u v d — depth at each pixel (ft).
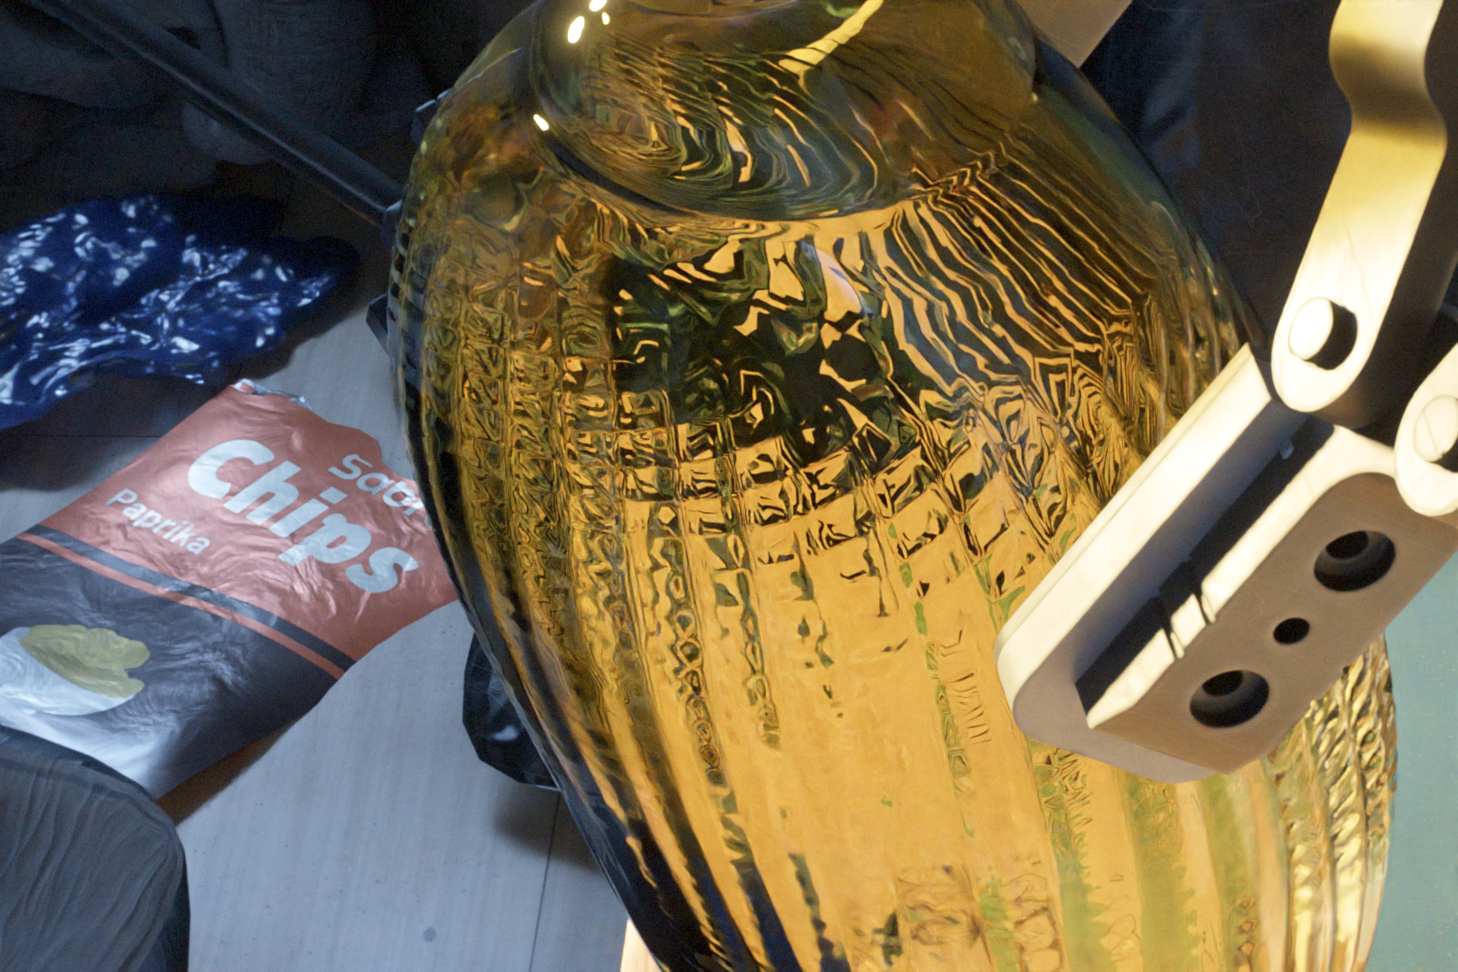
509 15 5.977
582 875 6.013
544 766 6.052
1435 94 1.036
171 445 6.783
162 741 6.207
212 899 6.013
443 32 7.225
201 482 6.706
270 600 6.474
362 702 6.330
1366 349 1.043
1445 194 1.042
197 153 7.315
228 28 7.157
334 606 6.475
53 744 5.566
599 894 5.981
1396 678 2.513
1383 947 2.340
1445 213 1.044
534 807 6.129
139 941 5.349
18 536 6.622
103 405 6.943
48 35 7.322
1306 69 5.102
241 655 6.372
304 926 5.960
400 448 6.812
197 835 6.119
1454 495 0.998
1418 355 1.048
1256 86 5.102
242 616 6.444
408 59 7.245
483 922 5.948
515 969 5.872
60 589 6.515
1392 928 2.351
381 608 6.482
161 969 5.325
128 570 6.558
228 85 6.264
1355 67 1.058
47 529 6.635
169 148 7.327
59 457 6.839
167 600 6.490
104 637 6.421
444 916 5.962
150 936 5.349
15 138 7.382
